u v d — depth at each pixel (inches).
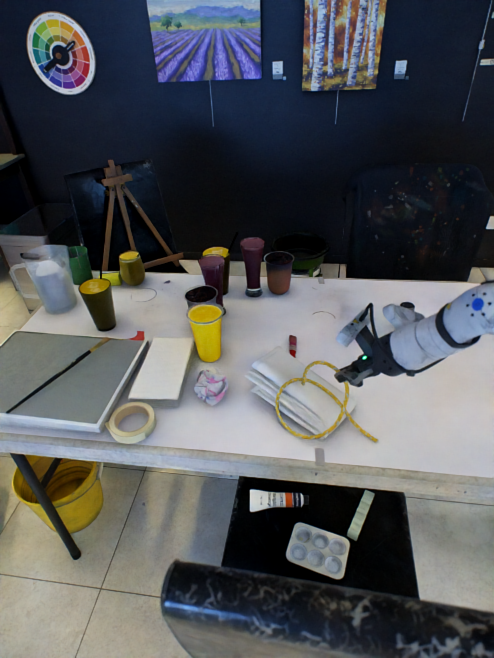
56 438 37.02
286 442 35.42
